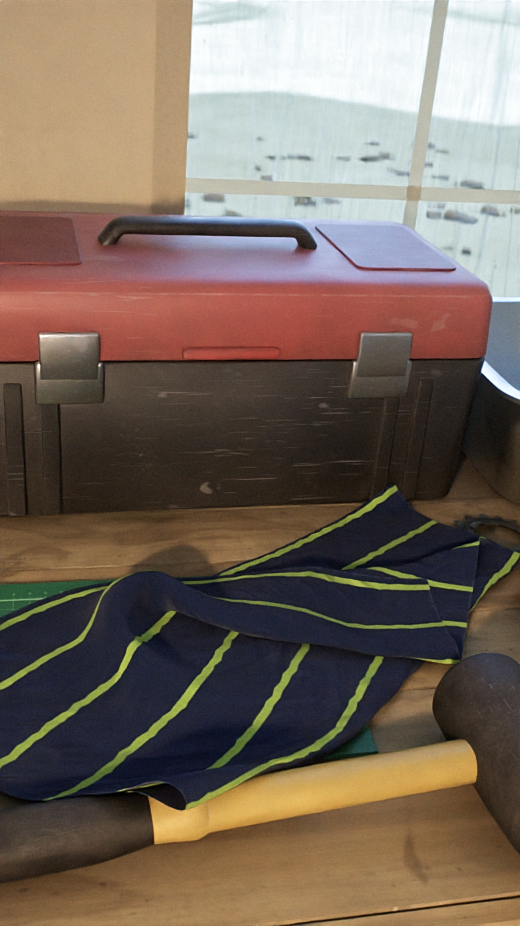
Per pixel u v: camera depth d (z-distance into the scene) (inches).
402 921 17.57
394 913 17.74
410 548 28.84
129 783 19.52
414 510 30.77
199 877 18.09
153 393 27.60
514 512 31.38
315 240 31.48
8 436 27.12
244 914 17.47
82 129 38.27
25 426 27.28
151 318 26.59
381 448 29.92
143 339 26.78
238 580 25.95
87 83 37.54
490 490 32.59
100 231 30.39
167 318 26.68
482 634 25.44
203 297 26.69
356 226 33.27
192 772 18.19
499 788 18.62
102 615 23.35
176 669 22.39
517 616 26.28
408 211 42.29
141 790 18.42
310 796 18.57
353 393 28.70
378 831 19.38
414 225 42.63
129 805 18.03
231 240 30.67
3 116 37.47
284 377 28.22
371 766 19.11
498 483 32.01
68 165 38.77
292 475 29.98
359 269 28.88
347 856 18.78
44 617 24.32
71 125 38.12
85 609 24.45
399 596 26.28
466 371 29.43
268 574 26.24
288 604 24.75
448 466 31.08
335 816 19.64
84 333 26.14
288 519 29.87
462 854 19.04
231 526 29.24
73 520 28.84
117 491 28.96
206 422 28.42
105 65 37.38
